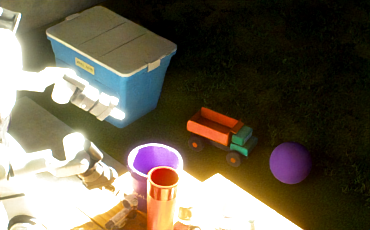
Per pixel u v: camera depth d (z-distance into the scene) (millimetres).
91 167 2902
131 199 3056
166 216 2974
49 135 4672
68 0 5637
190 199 3230
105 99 3312
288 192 4454
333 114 5048
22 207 3186
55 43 4722
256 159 4650
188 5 5936
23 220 3203
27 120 4762
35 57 5281
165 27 5663
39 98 4937
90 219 3118
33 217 3205
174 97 5051
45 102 4911
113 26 4829
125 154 4595
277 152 4418
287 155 4380
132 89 4620
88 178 2935
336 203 4415
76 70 4742
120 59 4571
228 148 4606
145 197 3102
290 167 4370
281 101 5099
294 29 5799
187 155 4630
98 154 2891
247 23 5776
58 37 4691
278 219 3630
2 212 4167
